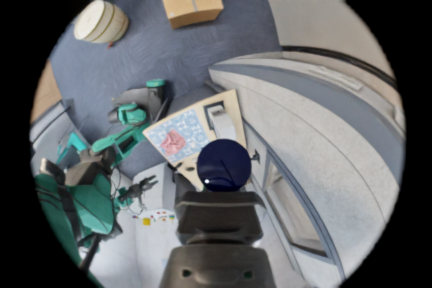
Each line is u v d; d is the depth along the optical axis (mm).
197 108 560
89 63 426
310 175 233
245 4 546
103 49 441
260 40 894
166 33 656
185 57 888
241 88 495
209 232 68
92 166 255
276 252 674
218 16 645
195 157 772
